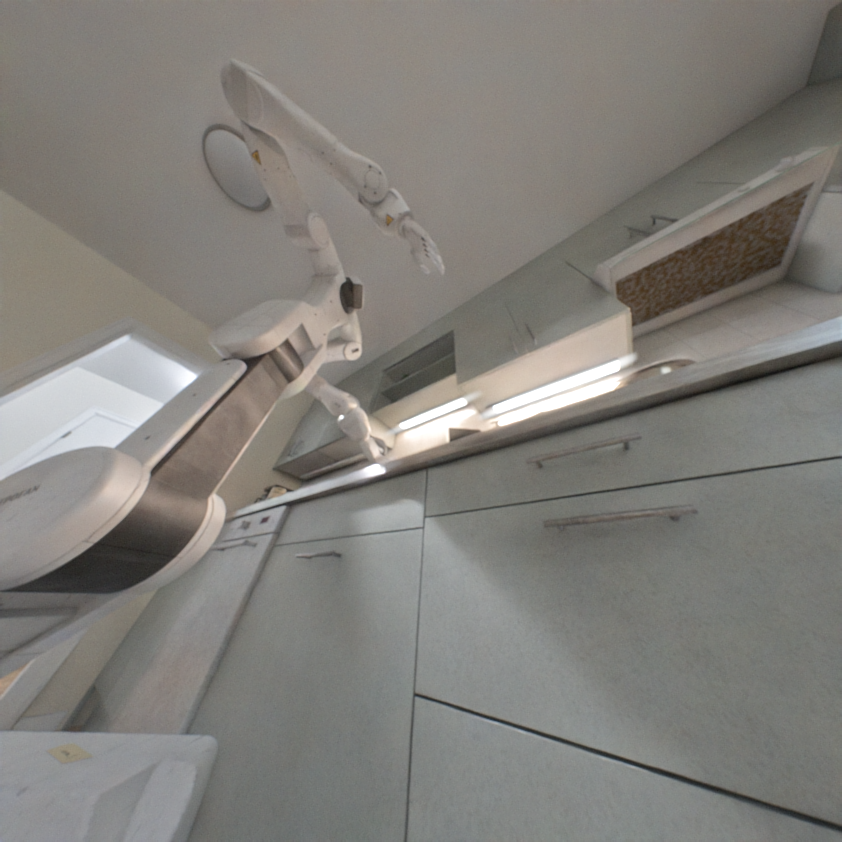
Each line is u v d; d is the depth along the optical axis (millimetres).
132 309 1786
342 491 862
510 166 1294
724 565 281
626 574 323
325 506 868
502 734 303
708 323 974
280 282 1844
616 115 1143
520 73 1066
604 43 1000
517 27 981
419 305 1933
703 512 316
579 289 1098
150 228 1604
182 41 1045
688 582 289
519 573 395
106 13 1002
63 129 1268
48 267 1522
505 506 486
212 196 1456
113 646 1221
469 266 1690
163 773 274
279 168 590
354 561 625
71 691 1095
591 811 239
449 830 282
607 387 1065
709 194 972
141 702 772
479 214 1461
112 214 1553
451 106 1147
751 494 301
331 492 889
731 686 235
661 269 908
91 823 223
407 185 1374
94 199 1496
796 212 763
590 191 1356
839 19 909
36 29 1040
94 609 304
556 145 1227
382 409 1663
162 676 791
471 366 1243
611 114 1142
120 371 2721
